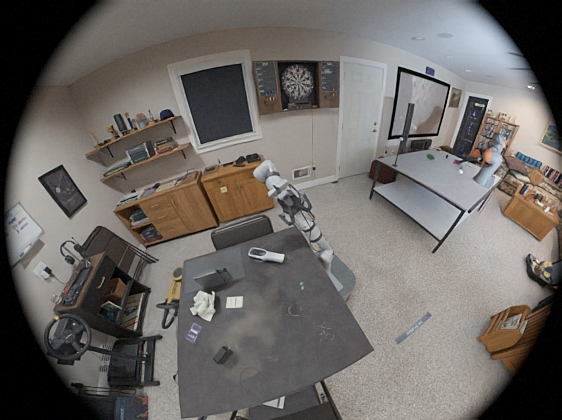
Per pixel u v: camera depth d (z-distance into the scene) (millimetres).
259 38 1321
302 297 716
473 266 1202
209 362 490
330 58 1668
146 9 495
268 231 1157
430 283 1218
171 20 731
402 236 1747
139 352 877
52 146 687
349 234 1895
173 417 557
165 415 555
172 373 820
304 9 952
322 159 2622
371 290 1308
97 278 808
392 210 2148
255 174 674
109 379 617
